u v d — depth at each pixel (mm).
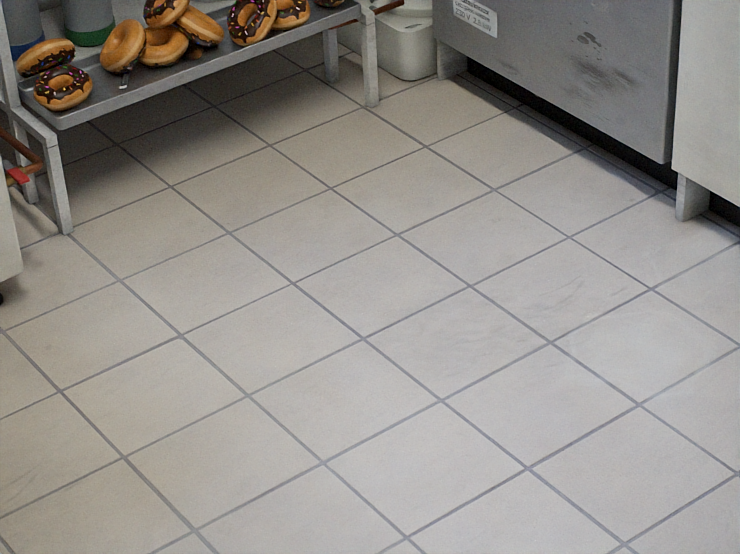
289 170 2899
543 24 2767
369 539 2153
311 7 2978
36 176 2926
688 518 2156
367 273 2636
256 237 2735
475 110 3037
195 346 2504
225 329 2534
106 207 2830
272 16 2843
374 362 2452
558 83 2796
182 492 2243
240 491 2239
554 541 2134
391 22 3099
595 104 2736
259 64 3221
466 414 2346
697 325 2486
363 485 2237
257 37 2835
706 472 2225
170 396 2410
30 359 2499
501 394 2378
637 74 2620
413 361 2449
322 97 3103
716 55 2461
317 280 2627
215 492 2240
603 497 2196
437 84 3123
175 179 2893
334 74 3139
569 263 2632
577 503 2189
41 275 2675
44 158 2973
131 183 2889
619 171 2846
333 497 2221
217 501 2225
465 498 2207
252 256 2690
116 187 2881
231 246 2717
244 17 2879
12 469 2297
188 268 2671
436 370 2430
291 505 2212
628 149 2849
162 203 2832
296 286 2619
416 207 2784
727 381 2377
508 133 2965
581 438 2295
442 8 2990
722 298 2538
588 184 2817
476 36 2938
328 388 2408
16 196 2873
